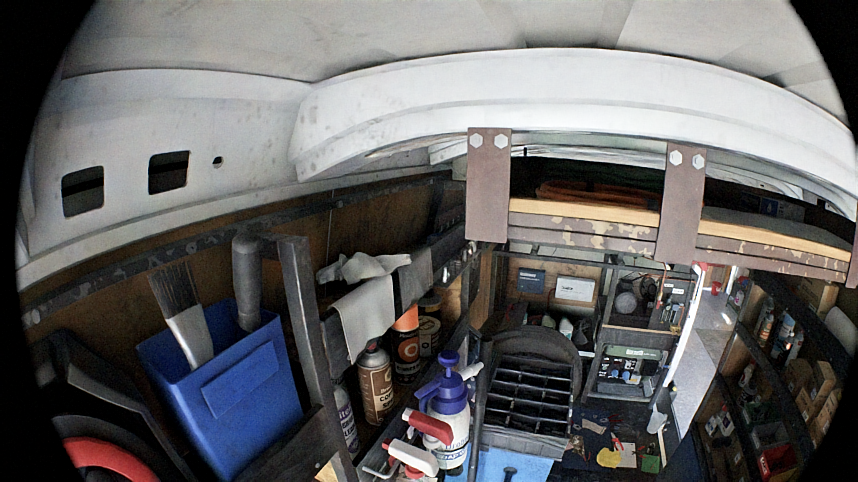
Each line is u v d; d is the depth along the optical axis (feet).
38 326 0.325
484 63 0.925
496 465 4.099
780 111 0.574
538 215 1.073
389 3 0.533
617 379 7.840
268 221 1.163
